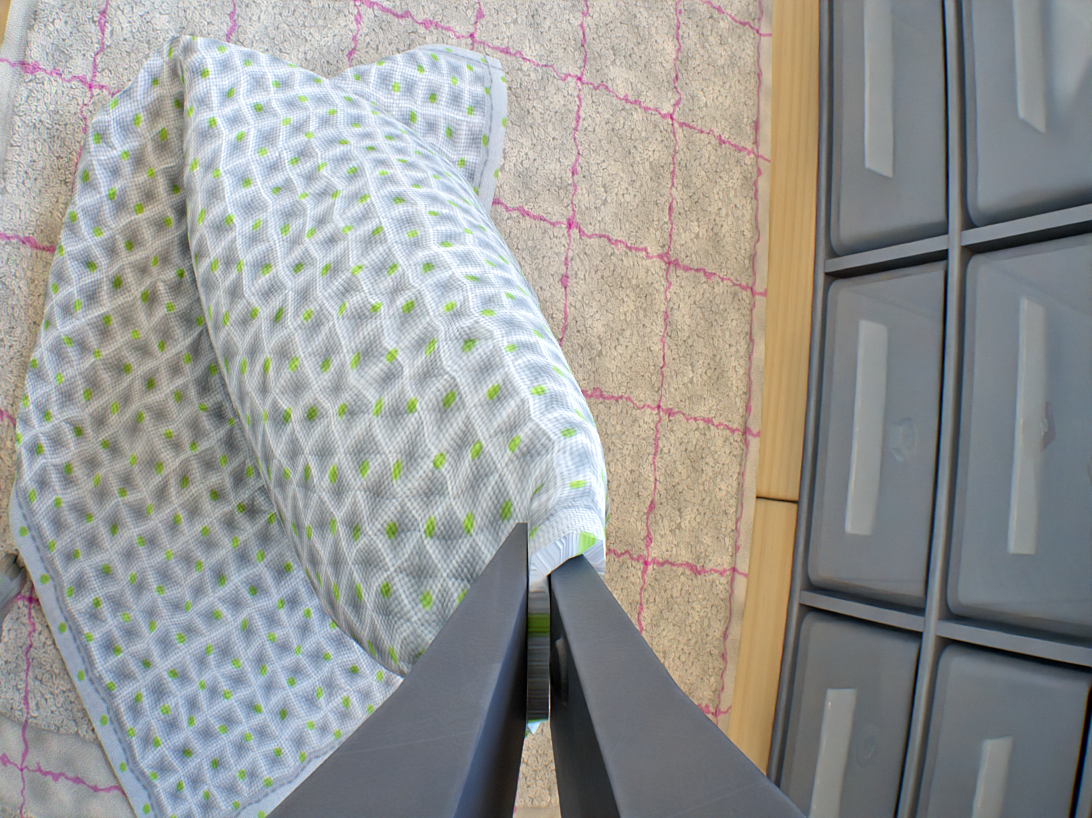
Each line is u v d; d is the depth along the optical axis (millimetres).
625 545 319
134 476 258
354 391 175
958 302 283
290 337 193
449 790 74
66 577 247
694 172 339
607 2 329
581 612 100
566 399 147
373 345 177
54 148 258
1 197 251
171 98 249
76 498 248
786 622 348
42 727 246
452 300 175
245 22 281
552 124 317
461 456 148
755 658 343
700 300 335
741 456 339
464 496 144
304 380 186
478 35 309
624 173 327
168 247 260
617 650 93
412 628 146
